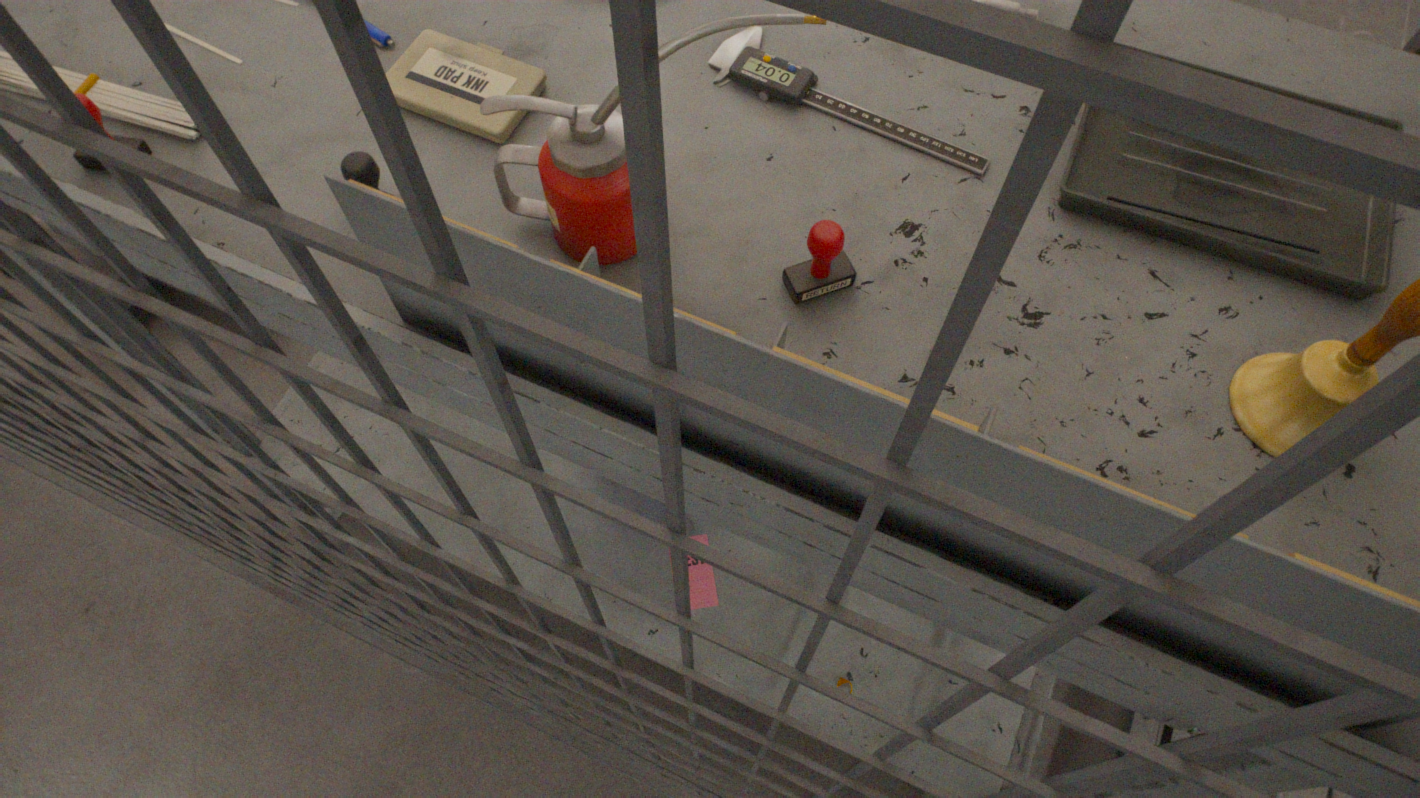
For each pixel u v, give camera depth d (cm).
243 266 60.8
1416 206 8.2
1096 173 69.8
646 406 57.4
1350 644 44.3
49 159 70.0
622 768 123.9
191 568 149.5
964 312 12.8
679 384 18.2
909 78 74.5
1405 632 41.3
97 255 167.3
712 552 27.0
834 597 26.0
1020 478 44.8
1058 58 8.5
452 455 132.9
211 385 164.9
